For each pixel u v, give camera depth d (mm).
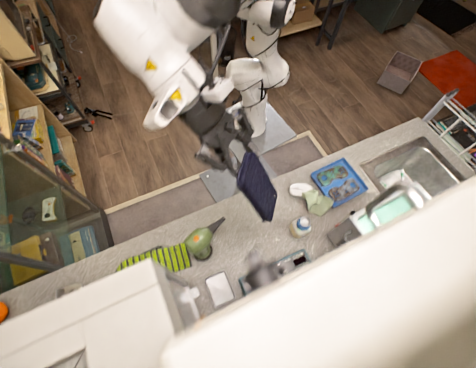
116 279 442
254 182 512
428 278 144
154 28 360
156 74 383
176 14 380
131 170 1988
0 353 390
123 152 2058
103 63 2504
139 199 1880
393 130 1165
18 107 1661
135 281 442
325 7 2921
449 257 150
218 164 474
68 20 2773
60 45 2278
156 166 2013
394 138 1145
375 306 136
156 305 426
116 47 365
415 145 1129
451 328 133
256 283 155
